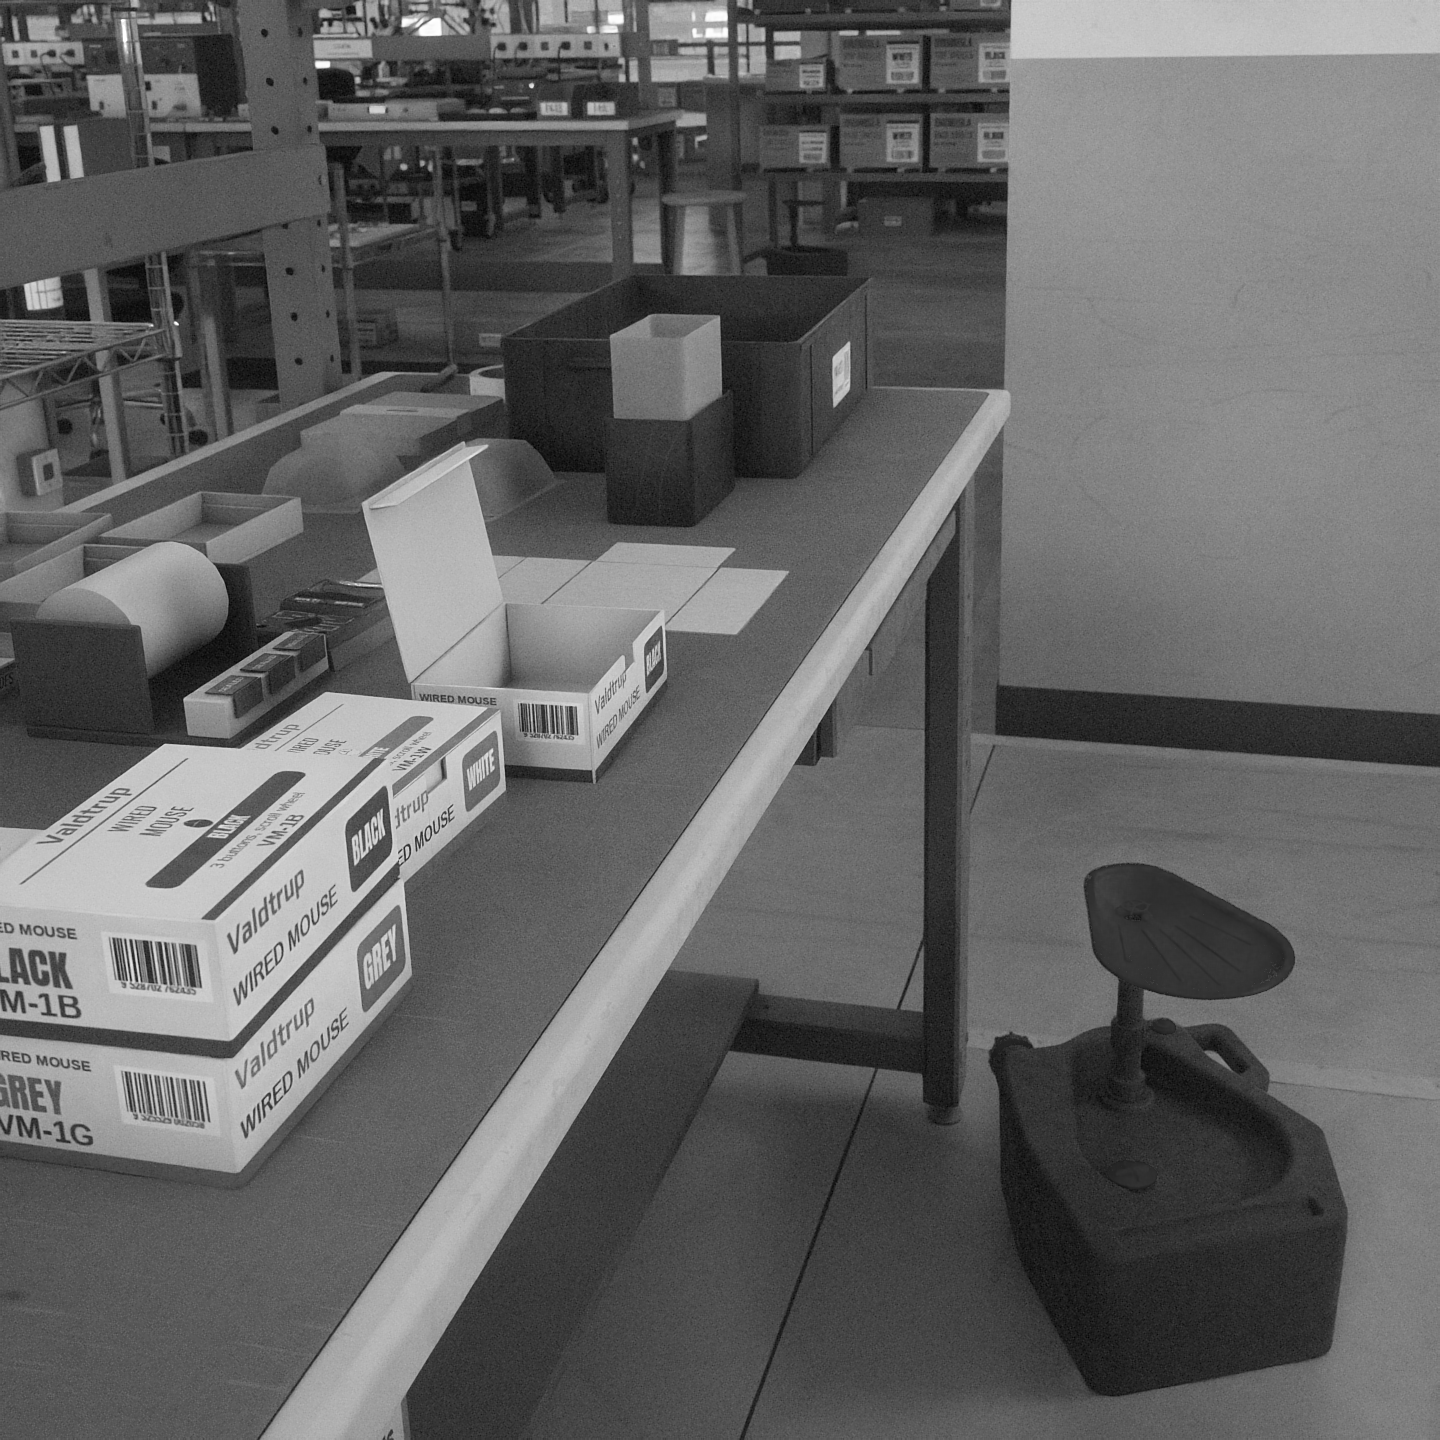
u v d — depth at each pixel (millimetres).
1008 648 3422
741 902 2851
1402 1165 2180
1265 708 3336
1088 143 3109
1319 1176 1880
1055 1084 2049
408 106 7166
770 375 1647
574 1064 766
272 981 686
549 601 1340
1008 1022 2501
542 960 838
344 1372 589
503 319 7458
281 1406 575
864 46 8721
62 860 692
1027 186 3155
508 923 873
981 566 4520
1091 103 3088
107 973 659
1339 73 2983
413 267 7971
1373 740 3306
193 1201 673
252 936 669
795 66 8919
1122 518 3295
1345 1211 1829
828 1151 2228
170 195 1727
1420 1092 2321
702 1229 2090
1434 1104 2298
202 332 4817
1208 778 3269
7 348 2111
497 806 994
